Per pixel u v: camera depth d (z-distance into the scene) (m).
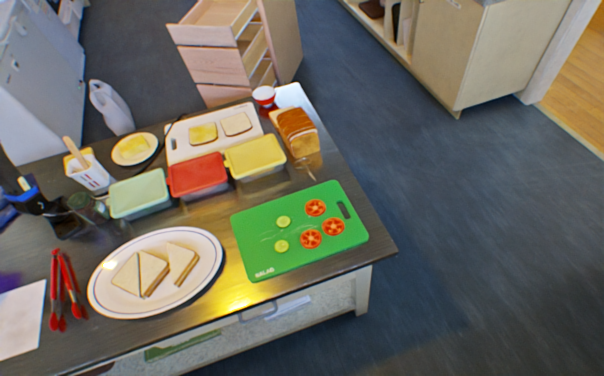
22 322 0.915
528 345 1.533
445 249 1.851
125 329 0.876
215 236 1.016
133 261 0.948
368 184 2.164
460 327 1.608
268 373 1.575
